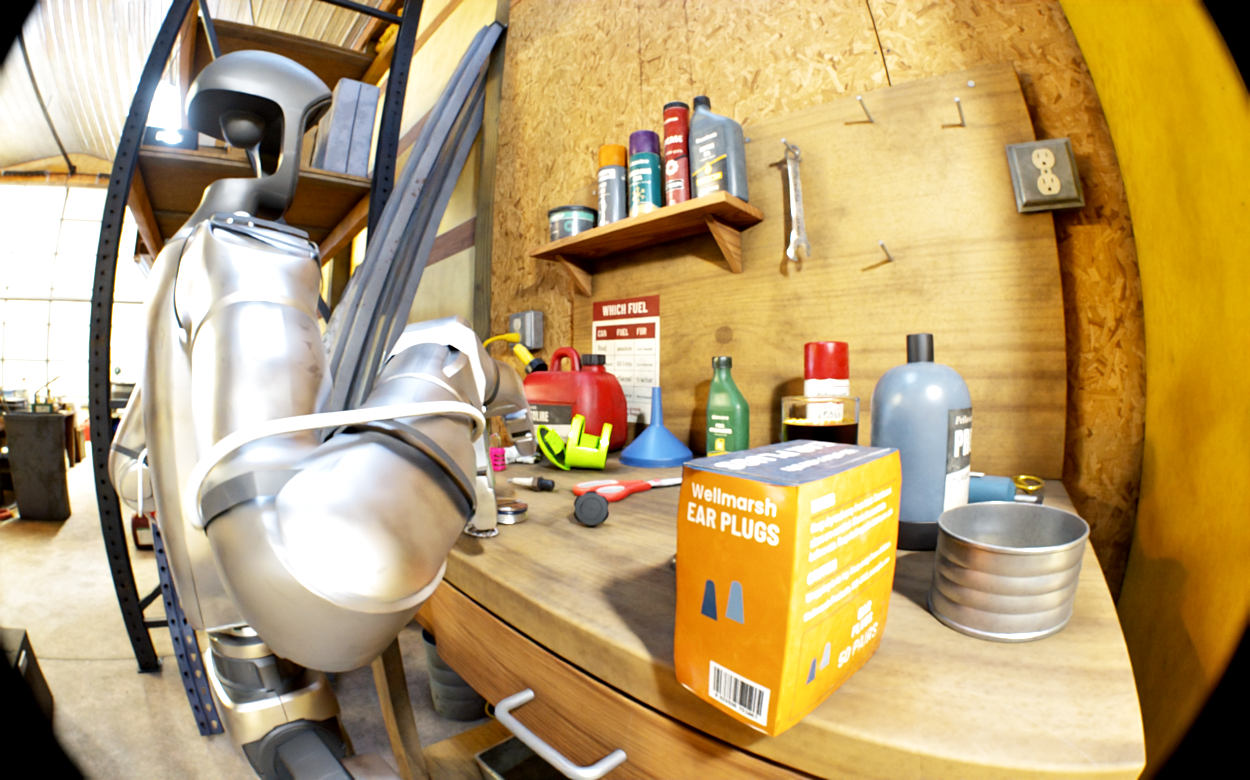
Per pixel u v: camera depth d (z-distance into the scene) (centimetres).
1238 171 12.2
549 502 57.8
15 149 299.6
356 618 11.5
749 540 18.0
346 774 24.7
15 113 238.5
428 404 19.2
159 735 64.4
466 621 39.1
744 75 87.2
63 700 49.3
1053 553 18.4
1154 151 27.8
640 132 89.8
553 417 91.2
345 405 144.0
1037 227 50.4
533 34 141.4
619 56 112.3
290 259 21.3
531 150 137.8
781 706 16.1
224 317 16.0
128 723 61.1
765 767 18.4
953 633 21.6
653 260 99.9
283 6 290.1
